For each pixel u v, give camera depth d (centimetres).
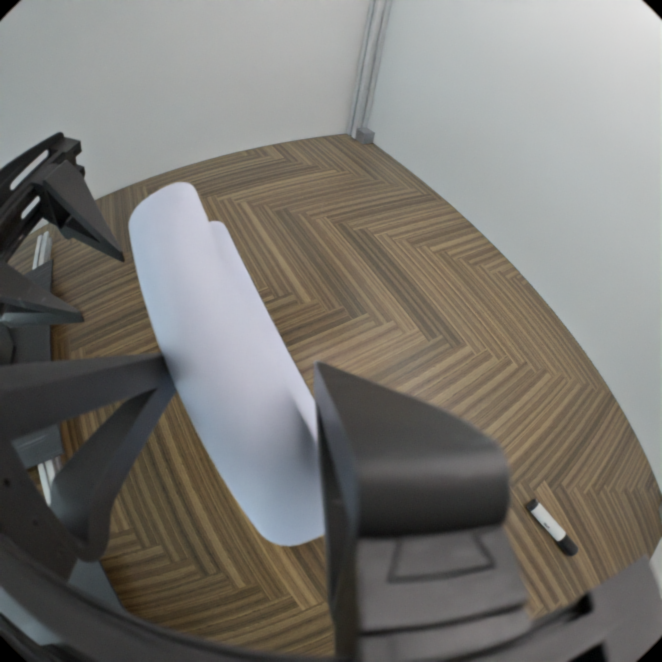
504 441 41.3
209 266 9.9
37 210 14.6
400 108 69.5
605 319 45.9
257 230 58.3
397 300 52.8
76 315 12.9
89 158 52.3
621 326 42.9
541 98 38.7
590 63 25.7
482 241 65.0
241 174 68.6
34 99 31.3
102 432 7.6
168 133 60.3
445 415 5.1
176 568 27.9
